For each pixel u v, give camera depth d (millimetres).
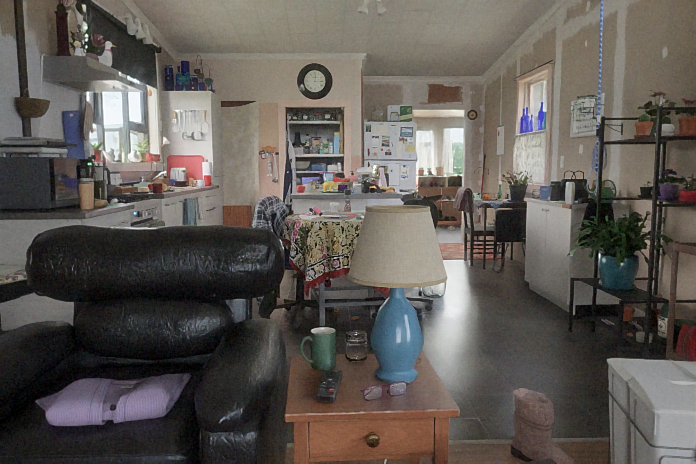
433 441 1378
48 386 1850
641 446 1630
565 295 4323
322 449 1361
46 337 1820
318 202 4759
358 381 1523
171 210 4707
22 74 3518
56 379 1906
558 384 2948
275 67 7075
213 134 6638
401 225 1418
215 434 1358
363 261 1449
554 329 3943
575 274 4267
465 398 2775
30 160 3111
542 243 4782
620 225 3394
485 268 6316
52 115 3933
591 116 4833
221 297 2005
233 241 1990
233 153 7187
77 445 1401
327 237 3805
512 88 6931
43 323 1936
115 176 4752
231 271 1964
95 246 1969
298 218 4211
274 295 4231
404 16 5840
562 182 4693
